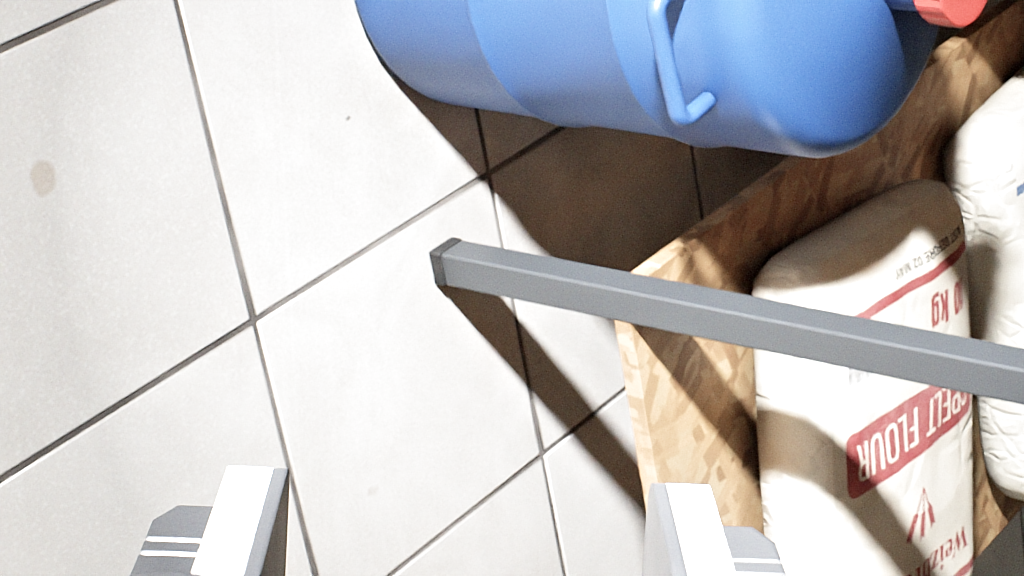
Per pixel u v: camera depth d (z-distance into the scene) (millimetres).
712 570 232
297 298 1860
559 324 2159
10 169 1603
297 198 1845
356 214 1905
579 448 2212
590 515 2242
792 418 2009
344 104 1875
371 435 1957
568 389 2184
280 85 1812
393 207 1942
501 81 1819
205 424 1792
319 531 1919
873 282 2025
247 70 1780
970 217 2278
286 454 1876
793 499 2035
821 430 2008
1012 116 2277
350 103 1881
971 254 2303
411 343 1985
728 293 1840
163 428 1756
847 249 2019
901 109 2211
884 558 2100
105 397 1704
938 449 2159
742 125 1715
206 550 226
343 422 1925
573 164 2144
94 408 1697
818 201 2105
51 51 1619
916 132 2243
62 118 1635
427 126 1965
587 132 2155
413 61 1869
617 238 2218
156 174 1716
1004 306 2315
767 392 2018
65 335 1664
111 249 1689
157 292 1733
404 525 2009
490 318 2071
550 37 1751
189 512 247
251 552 226
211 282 1778
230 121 1772
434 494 2038
